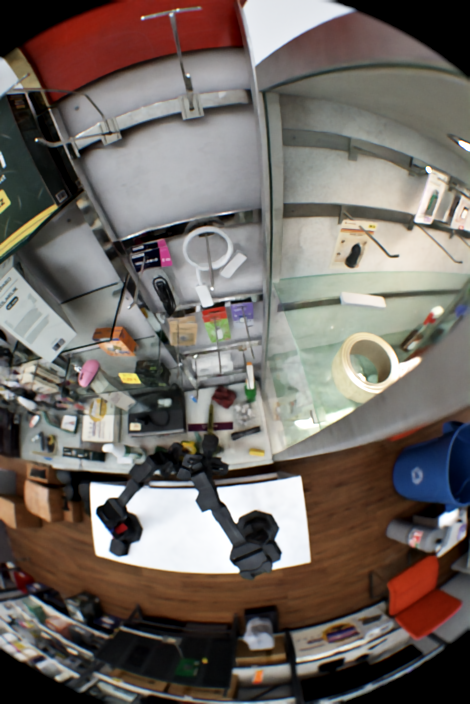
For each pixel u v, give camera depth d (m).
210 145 0.241
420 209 0.210
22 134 0.084
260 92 0.125
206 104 0.163
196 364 0.831
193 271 0.487
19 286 0.247
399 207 0.276
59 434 0.997
